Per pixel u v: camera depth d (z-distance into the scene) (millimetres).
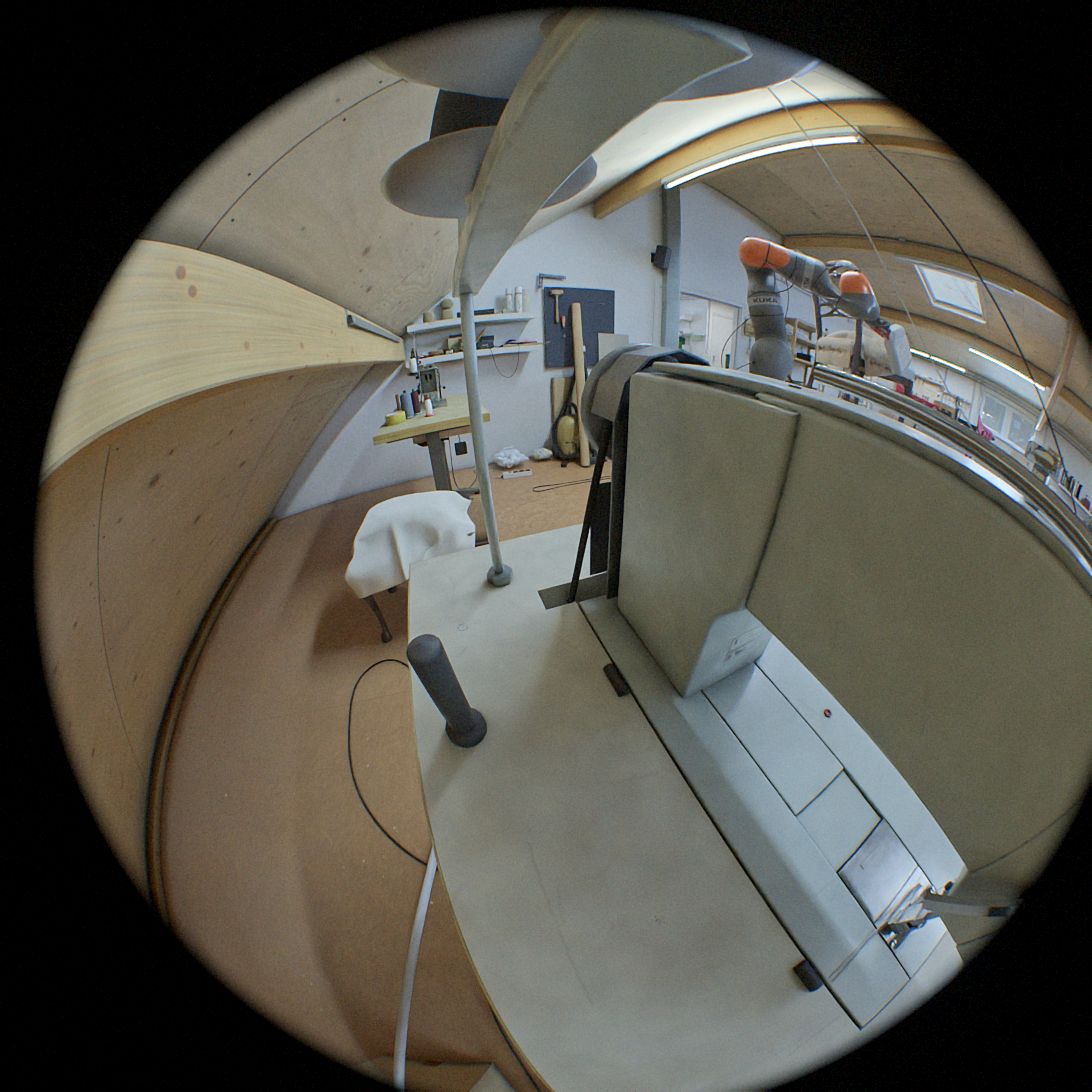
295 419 1224
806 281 716
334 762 833
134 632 302
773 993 57
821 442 111
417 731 235
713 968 88
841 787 179
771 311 844
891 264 1721
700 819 181
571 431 2931
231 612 1362
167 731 569
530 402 2940
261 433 861
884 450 86
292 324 362
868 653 107
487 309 2104
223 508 868
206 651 1078
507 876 151
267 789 659
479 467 312
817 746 211
